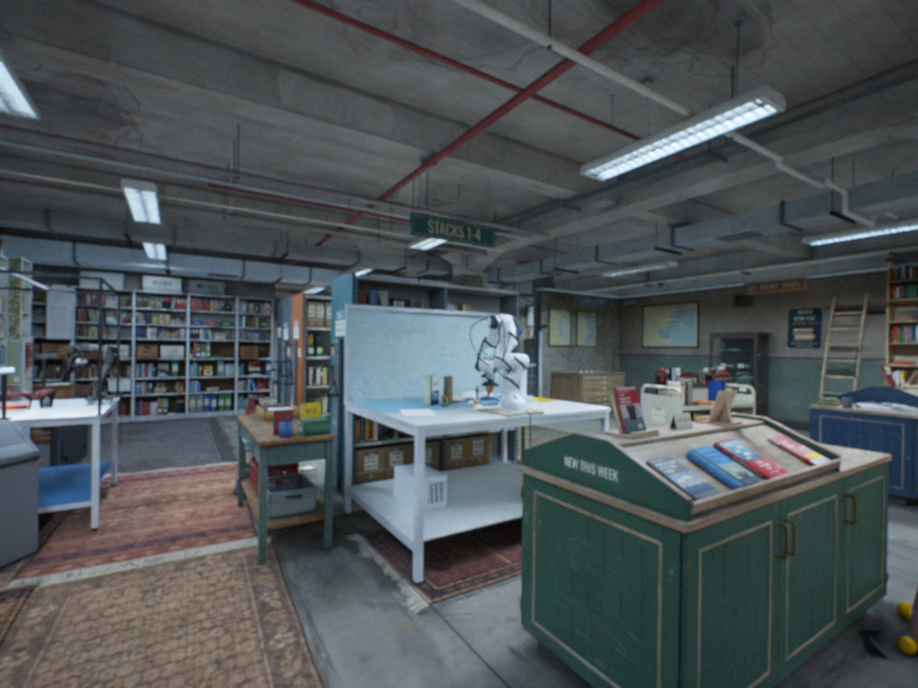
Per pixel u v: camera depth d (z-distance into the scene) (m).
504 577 2.635
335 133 3.486
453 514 2.997
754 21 2.683
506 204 6.129
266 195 4.775
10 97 2.587
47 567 2.679
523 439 5.254
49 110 3.815
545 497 1.901
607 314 10.873
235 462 5.139
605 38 2.274
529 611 1.977
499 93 3.473
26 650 1.954
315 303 5.546
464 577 2.628
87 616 2.203
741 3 2.546
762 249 7.203
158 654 1.940
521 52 2.991
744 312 8.684
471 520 2.896
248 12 2.664
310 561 2.807
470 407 3.307
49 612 2.232
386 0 2.558
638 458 1.623
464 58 3.060
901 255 6.799
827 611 1.943
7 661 1.885
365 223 6.805
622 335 11.075
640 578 1.510
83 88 3.480
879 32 2.760
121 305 7.673
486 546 3.046
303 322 5.458
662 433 1.884
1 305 5.382
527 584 1.990
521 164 4.312
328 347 5.931
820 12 2.605
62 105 3.733
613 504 1.585
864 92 2.783
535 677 1.839
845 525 2.029
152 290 7.879
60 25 2.528
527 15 2.659
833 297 7.135
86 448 5.319
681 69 3.148
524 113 3.762
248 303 8.952
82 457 5.288
